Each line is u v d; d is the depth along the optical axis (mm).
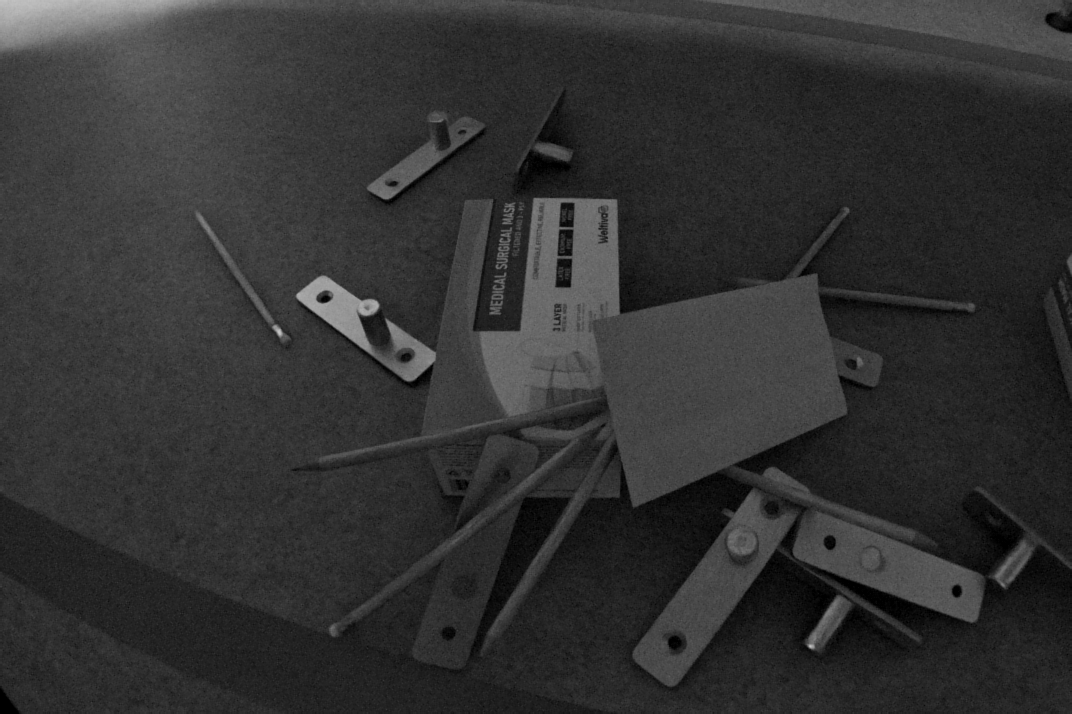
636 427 345
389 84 701
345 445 424
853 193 586
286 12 823
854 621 350
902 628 321
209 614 344
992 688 318
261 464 412
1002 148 635
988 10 841
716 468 367
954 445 422
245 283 503
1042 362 464
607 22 786
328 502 397
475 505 341
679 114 662
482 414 362
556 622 353
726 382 384
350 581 364
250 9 835
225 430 428
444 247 542
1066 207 578
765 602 359
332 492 401
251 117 667
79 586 346
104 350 468
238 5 845
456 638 333
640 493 337
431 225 558
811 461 418
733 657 339
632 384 348
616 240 451
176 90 708
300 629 343
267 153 626
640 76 707
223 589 356
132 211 573
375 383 456
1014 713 307
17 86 739
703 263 531
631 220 562
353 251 539
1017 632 338
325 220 563
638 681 331
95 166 619
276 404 443
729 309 396
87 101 703
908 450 421
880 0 843
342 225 559
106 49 785
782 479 367
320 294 503
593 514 396
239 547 374
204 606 347
